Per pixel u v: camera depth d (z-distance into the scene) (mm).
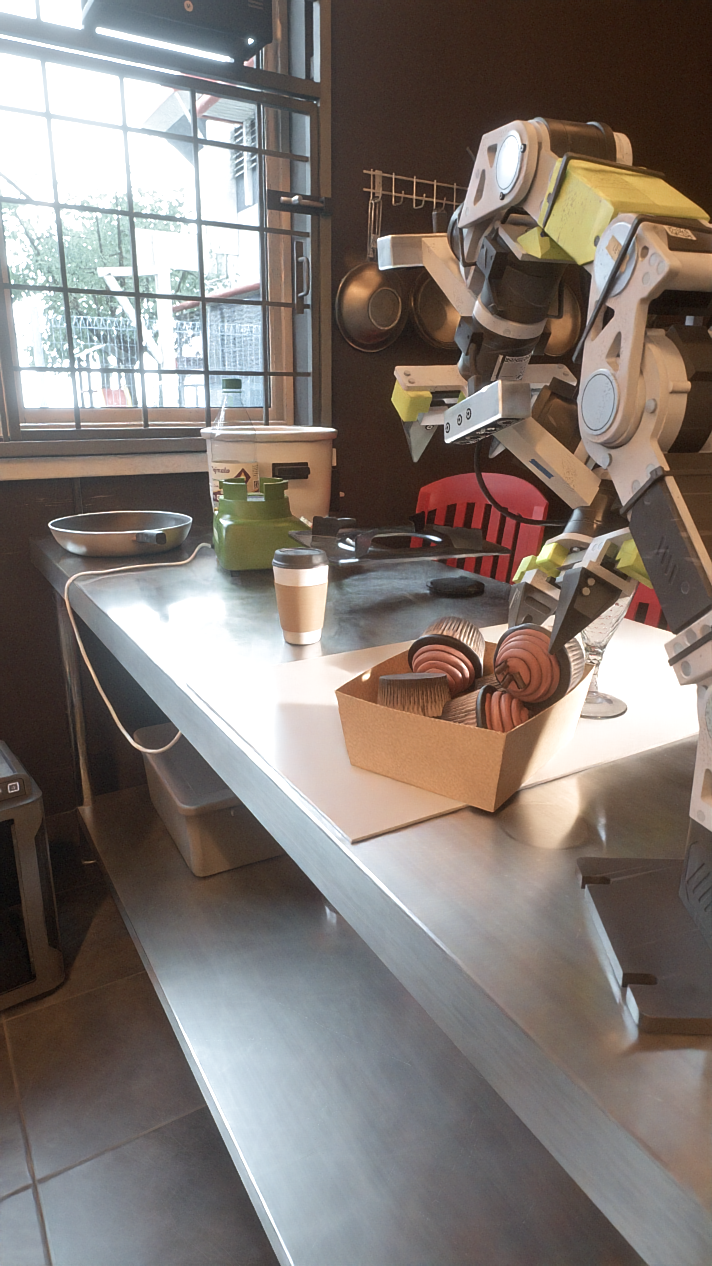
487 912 438
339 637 933
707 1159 297
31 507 1676
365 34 1768
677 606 414
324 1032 1116
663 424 424
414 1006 1165
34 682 1777
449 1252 831
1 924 1477
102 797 1761
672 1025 354
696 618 403
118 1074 1283
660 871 460
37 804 1341
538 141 502
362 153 1837
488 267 564
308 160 1742
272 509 1242
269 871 1492
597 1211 873
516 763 541
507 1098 377
